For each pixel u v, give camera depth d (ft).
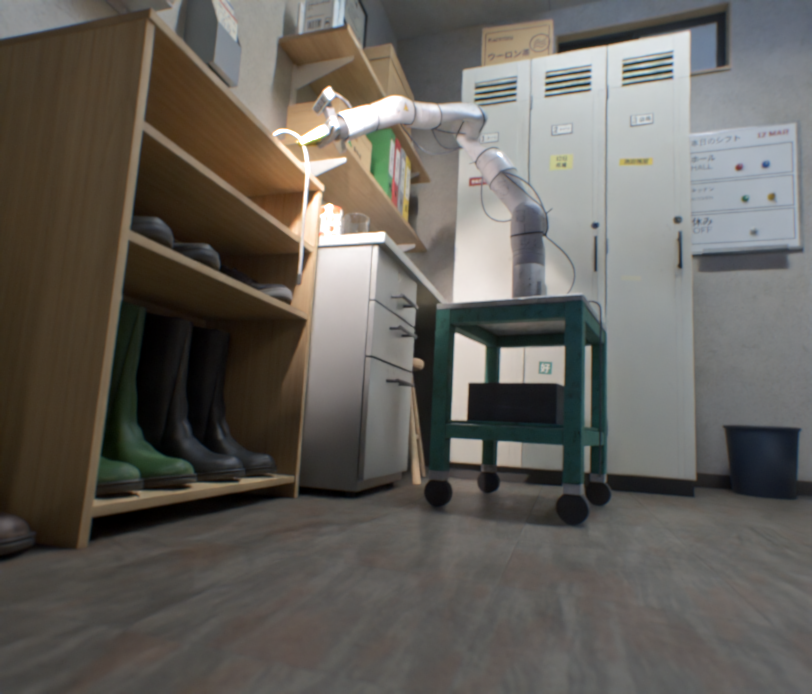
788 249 7.373
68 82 2.813
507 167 4.981
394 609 1.796
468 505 4.358
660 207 6.392
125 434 3.210
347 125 4.617
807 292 7.264
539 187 6.892
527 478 6.510
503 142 7.141
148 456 3.149
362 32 8.259
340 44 5.840
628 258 6.416
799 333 7.219
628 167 6.581
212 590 1.884
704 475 7.303
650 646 1.605
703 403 7.440
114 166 2.622
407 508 4.024
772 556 3.021
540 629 1.687
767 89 7.816
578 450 3.692
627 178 6.564
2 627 1.503
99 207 2.612
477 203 7.123
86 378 2.472
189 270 3.100
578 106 6.896
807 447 6.997
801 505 5.757
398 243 8.500
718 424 7.345
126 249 2.578
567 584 2.210
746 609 2.027
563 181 6.807
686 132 6.432
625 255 6.432
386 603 1.852
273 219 3.889
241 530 2.905
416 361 6.231
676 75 6.573
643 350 6.208
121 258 2.549
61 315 2.581
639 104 6.657
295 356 4.397
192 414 4.145
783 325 7.289
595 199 6.646
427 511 3.933
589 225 6.620
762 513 4.877
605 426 4.821
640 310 6.285
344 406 4.499
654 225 6.382
